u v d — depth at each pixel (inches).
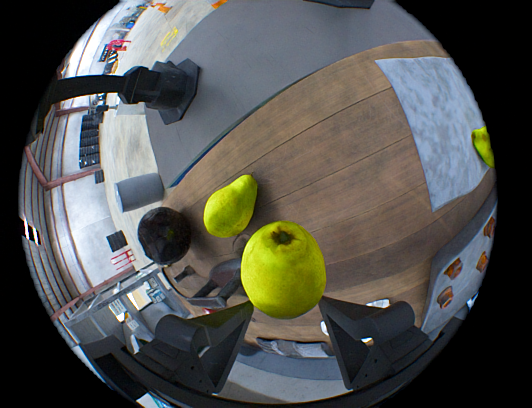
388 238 5.46
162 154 16.60
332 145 5.90
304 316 9.36
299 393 5.94
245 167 8.29
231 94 10.12
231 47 8.63
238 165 8.45
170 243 9.27
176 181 17.91
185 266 15.87
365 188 5.65
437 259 3.29
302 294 2.55
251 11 6.19
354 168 5.69
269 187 7.92
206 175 9.86
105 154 212.58
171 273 19.99
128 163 110.27
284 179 7.42
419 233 4.42
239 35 7.87
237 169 8.56
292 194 7.43
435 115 2.48
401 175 4.58
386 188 5.12
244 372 12.19
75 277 141.31
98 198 303.39
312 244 3.17
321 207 6.89
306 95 5.70
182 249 10.20
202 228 11.67
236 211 6.61
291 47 6.84
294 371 9.98
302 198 7.24
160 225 9.16
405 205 4.73
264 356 14.58
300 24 5.56
